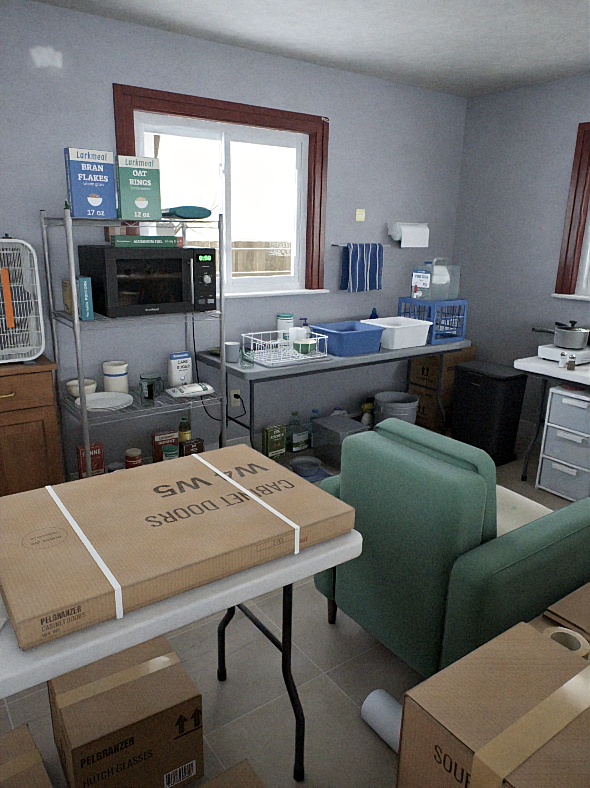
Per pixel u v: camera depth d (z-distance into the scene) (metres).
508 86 3.934
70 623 1.035
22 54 2.623
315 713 1.805
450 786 0.881
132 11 2.701
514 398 3.640
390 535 1.779
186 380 3.245
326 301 3.978
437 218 4.410
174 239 2.802
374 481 1.804
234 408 3.748
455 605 1.592
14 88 2.636
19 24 2.590
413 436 1.817
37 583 1.084
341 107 3.675
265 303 3.695
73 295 2.492
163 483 1.518
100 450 3.067
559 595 1.756
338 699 1.860
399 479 1.710
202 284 2.835
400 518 1.732
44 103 2.719
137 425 3.383
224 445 3.132
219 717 1.783
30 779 1.433
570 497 3.264
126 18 2.794
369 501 1.837
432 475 1.625
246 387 3.764
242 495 1.458
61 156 2.814
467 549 1.633
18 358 2.591
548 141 3.838
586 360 3.314
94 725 1.412
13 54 2.603
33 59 2.652
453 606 1.599
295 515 1.362
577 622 1.549
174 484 1.514
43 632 1.009
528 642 1.059
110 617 1.086
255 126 3.391
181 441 3.355
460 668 0.993
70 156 2.433
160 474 1.573
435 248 4.475
